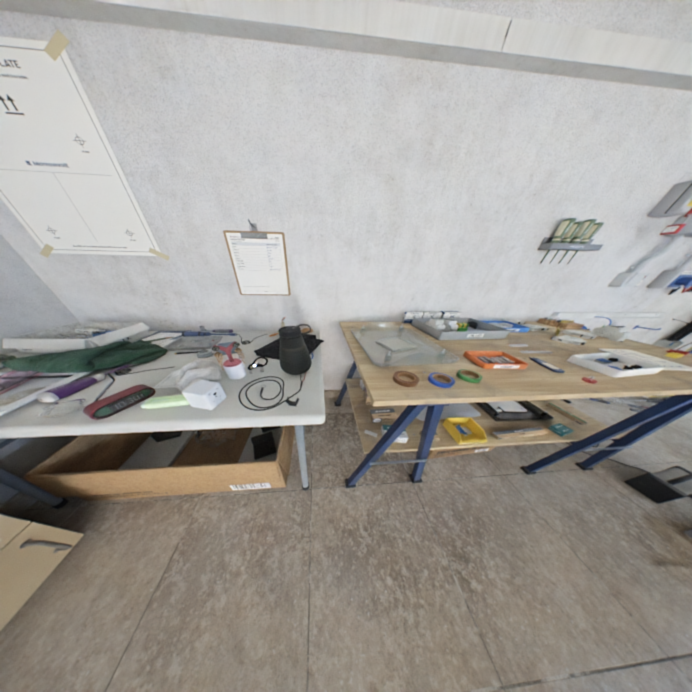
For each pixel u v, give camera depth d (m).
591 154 0.631
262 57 0.473
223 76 0.486
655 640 0.469
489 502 0.741
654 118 0.590
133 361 0.565
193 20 0.423
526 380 0.455
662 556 0.609
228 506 0.710
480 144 0.597
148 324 0.892
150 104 0.504
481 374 0.476
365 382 0.436
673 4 0.468
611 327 0.740
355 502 0.731
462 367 0.509
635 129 0.602
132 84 0.483
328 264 0.785
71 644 0.448
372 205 0.674
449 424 0.731
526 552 0.611
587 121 0.583
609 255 0.848
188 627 0.472
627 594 0.535
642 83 0.540
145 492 0.703
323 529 0.654
